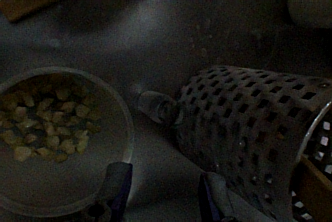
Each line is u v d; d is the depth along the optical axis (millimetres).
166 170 336
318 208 147
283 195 177
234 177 227
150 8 281
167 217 321
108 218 109
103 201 117
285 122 186
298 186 174
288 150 177
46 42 245
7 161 220
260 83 232
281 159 180
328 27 339
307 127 170
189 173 353
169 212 331
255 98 220
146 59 292
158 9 285
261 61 365
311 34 397
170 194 347
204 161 269
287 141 179
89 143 271
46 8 239
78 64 262
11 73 239
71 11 249
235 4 327
